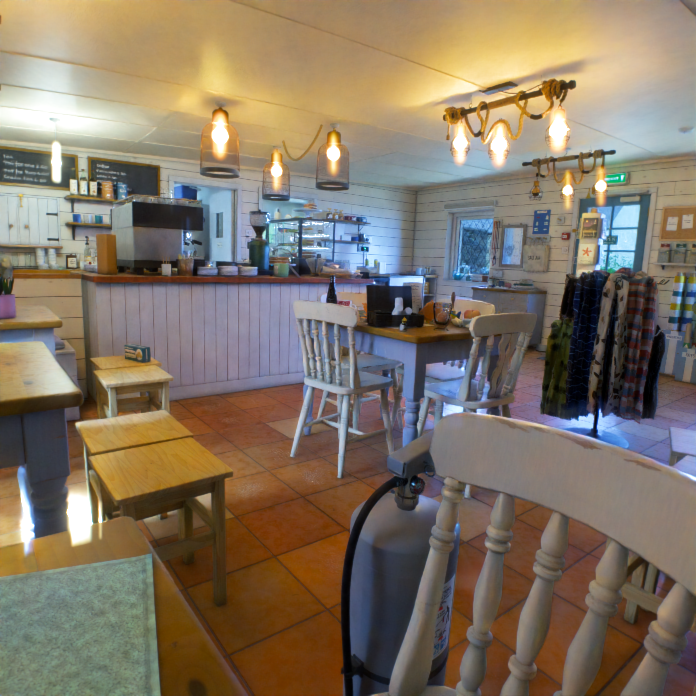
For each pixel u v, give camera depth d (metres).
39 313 2.350
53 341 2.162
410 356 2.140
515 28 2.316
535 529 1.966
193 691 0.321
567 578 1.647
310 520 1.984
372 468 2.521
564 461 0.558
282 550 1.766
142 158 5.548
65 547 0.476
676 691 1.176
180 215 3.538
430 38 2.463
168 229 3.506
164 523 1.908
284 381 4.133
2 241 4.851
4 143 4.708
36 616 0.374
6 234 4.862
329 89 3.288
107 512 1.451
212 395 3.752
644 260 5.435
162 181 5.728
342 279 4.278
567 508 0.548
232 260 6.489
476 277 7.545
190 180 5.911
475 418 0.650
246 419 3.219
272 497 2.166
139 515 1.526
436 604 0.661
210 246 7.047
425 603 0.660
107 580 0.425
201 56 2.725
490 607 0.609
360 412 3.449
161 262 3.518
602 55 2.581
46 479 1.046
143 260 3.439
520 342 2.259
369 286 2.418
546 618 0.557
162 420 1.791
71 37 2.440
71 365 2.988
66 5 2.106
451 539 0.660
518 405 3.794
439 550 0.661
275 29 2.387
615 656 1.297
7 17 2.193
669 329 5.101
